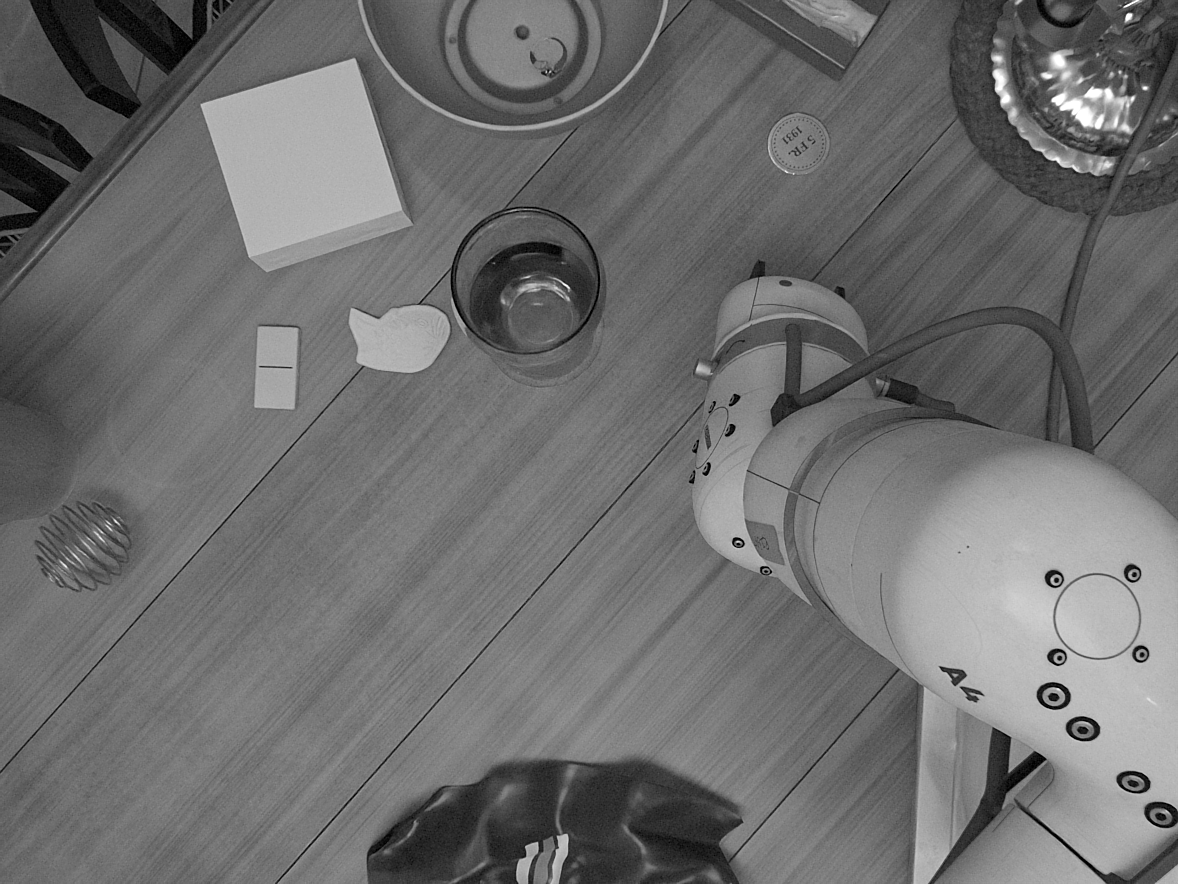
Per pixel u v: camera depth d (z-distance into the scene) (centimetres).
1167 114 78.8
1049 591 34.6
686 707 81.3
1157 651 34.6
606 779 79.3
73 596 81.5
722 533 57.6
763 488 49.0
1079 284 81.1
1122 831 36.7
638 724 81.2
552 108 81.7
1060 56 78.6
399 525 81.5
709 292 81.8
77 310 81.8
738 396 58.8
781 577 49.3
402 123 82.0
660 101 82.0
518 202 81.9
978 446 38.3
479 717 81.3
